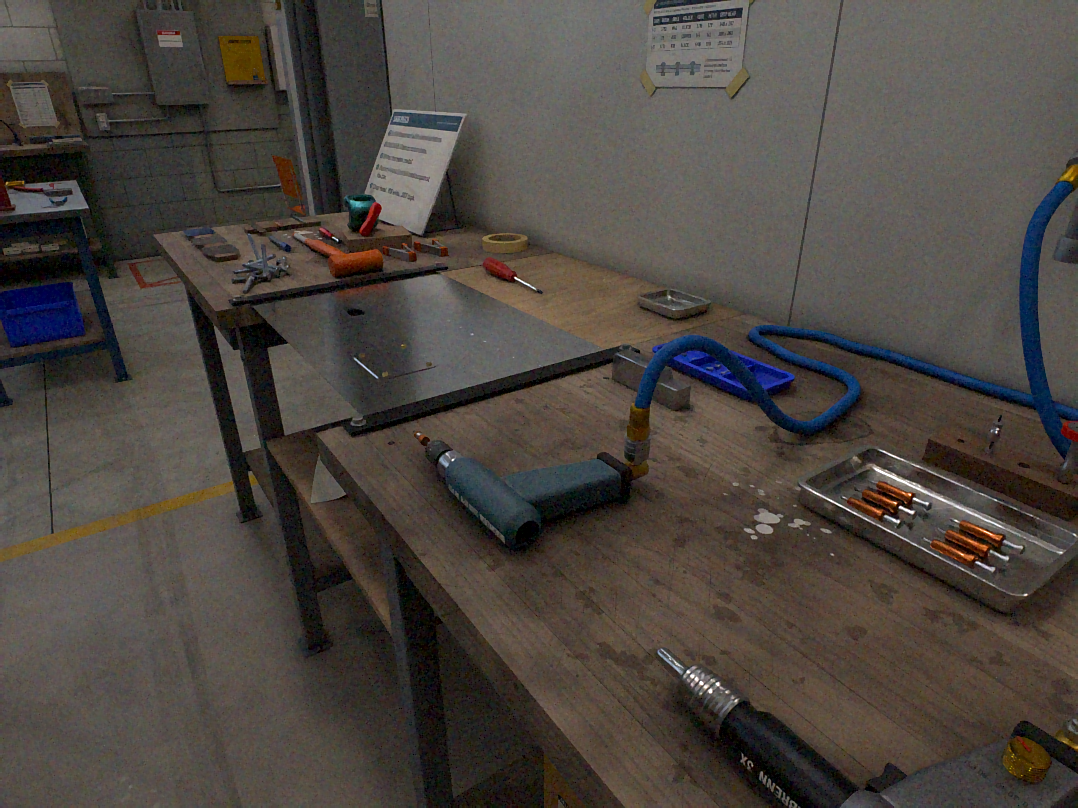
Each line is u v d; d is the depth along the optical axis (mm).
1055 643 477
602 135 1333
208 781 1349
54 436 2680
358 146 2928
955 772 352
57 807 1302
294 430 2704
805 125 973
